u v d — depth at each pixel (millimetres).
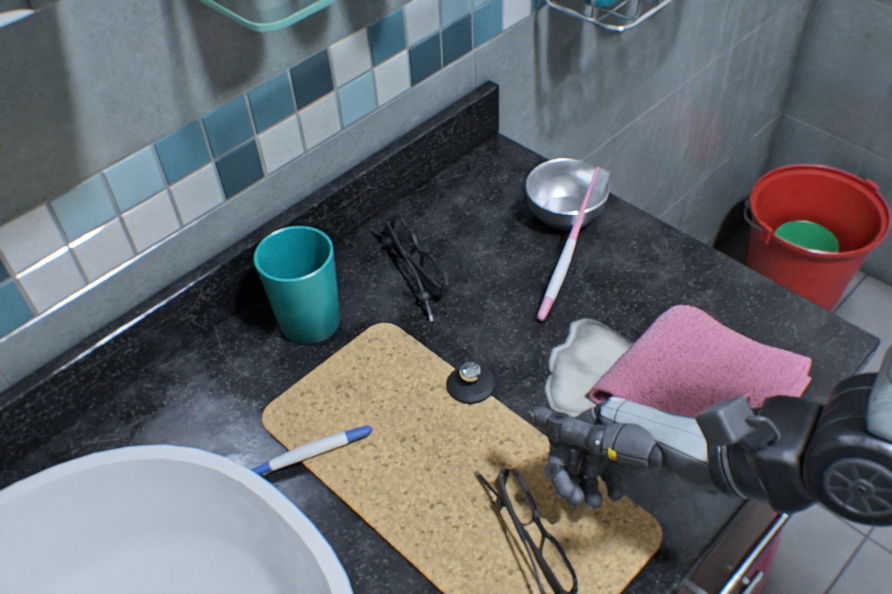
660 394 805
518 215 1006
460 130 1048
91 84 692
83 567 692
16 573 668
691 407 794
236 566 690
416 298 926
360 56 891
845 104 1780
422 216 1011
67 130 697
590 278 935
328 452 798
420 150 1011
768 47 1659
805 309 894
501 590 705
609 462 729
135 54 707
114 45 689
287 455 784
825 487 549
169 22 714
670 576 711
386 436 807
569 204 1010
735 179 1901
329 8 829
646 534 732
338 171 955
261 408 839
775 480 576
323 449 788
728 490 608
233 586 685
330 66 870
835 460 537
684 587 814
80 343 810
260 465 783
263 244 848
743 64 1614
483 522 746
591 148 1351
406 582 717
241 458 803
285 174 899
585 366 856
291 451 788
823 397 822
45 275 751
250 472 642
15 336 760
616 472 723
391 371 857
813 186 1874
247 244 890
